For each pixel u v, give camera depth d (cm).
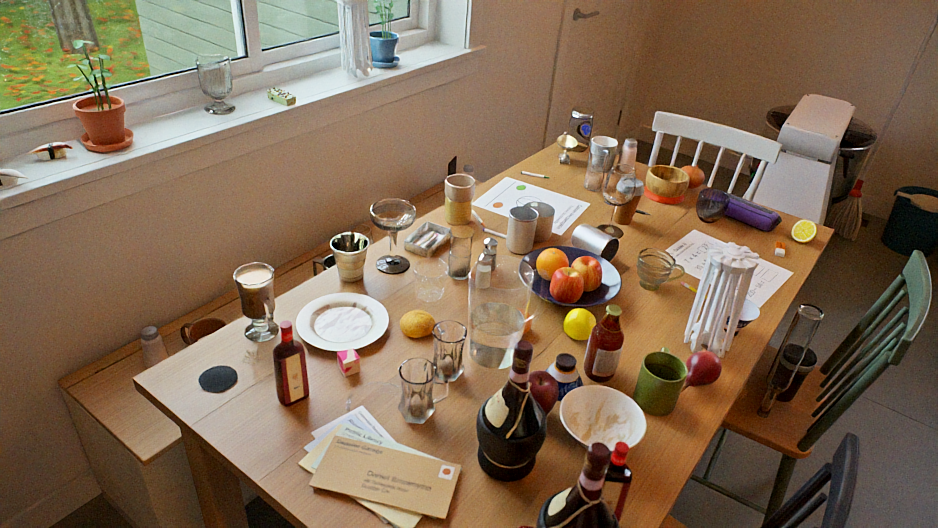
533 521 101.9
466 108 256.9
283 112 180.1
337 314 139.0
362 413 117.3
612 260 165.7
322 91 193.9
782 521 117.4
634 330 142.9
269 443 110.6
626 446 92.9
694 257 169.5
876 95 337.3
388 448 110.2
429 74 227.9
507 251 165.6
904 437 224.8
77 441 172.8
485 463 107.5
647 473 111.2
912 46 319.8
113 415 151.1
